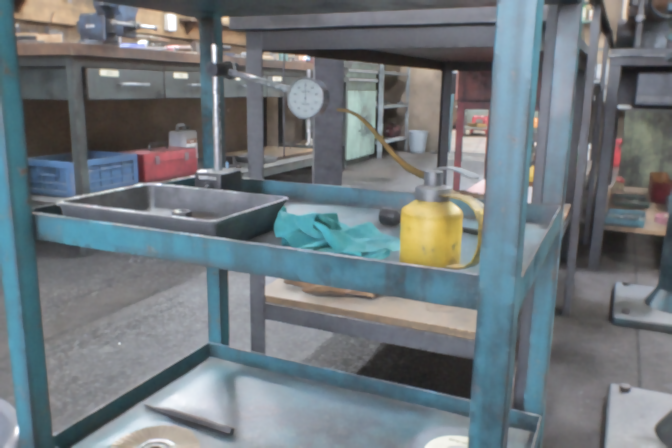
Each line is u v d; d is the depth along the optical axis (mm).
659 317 1885
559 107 834
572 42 813
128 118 3668
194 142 3719
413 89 6893
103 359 1615
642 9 2266
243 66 3473
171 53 2873
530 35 452
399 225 855
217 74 927
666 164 3791
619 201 3001
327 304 1359
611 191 3313
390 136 6842
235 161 4088
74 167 2509
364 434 921
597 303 2096
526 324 975
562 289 2237
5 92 705
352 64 5521
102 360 1609
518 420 938
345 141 5402
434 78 6771
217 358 1166
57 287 2177
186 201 901
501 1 456
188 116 4170
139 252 696
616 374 1574
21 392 783
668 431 1213
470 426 531
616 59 2319
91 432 915
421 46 1153
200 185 946
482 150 7225
